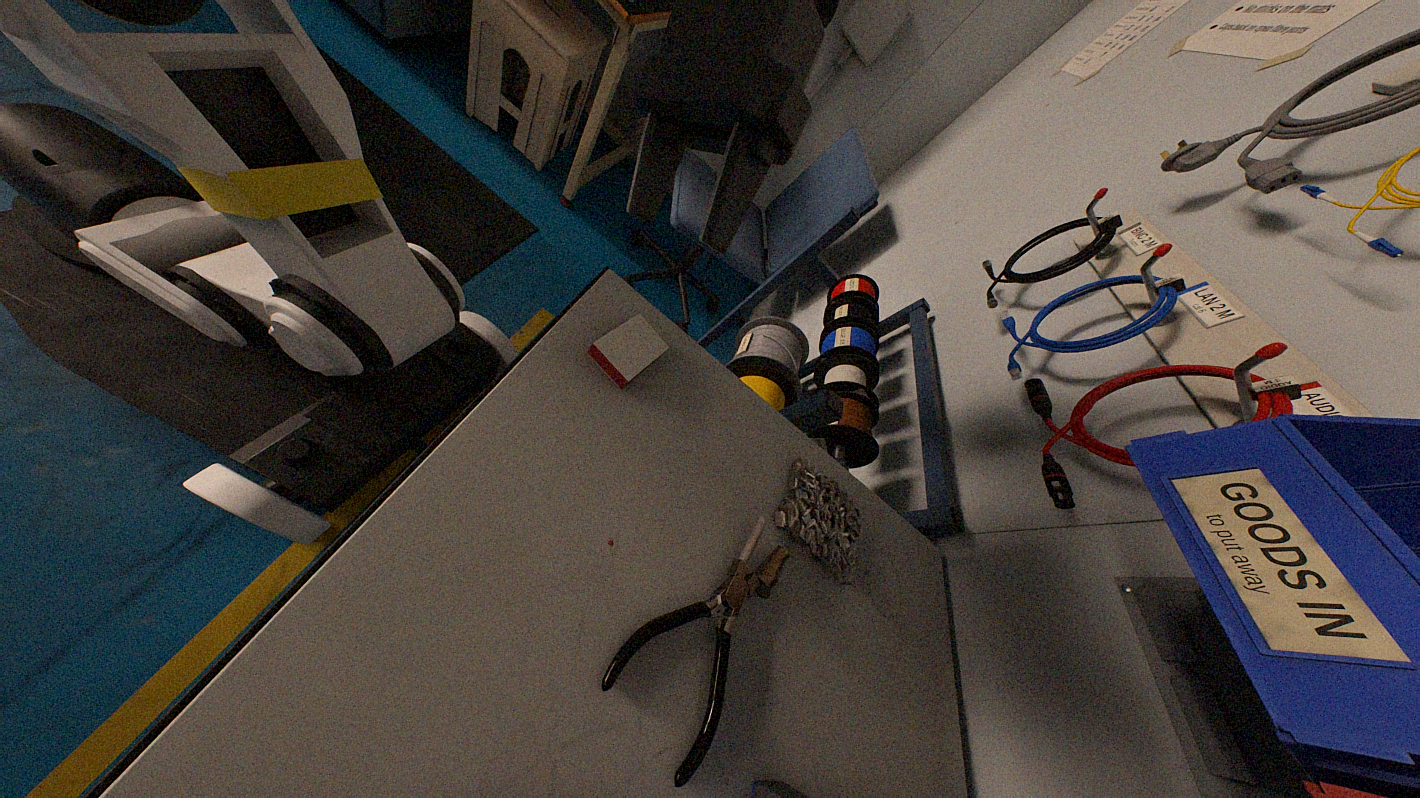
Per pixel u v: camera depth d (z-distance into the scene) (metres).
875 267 1.170
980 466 0.525
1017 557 0.428
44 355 0.614
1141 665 0.314
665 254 1.581
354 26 1.177
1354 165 0.401
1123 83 0.774
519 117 1.296
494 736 0.152
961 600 0.445
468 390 0.870
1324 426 0.176
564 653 0.178
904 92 1.379
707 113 0.192
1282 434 0.176
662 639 0.210
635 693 0.191
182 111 0.276
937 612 0.410
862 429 0.492
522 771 0.154
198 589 0.625
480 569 0.170
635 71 1.589
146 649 0.576
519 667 0.166
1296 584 0.150
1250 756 0.254
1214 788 0.257
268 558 0.683
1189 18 0.736
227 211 0.347
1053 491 0.375
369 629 0.142
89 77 0.248
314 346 0.411
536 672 0.169
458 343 0.798
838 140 1.271
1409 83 0.396
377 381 0.730
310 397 0.677
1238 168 0.493
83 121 0.510
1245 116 0.528
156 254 0.540
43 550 0.554
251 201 0.316
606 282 0.281
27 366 0.601
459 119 1.297
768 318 0.889
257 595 0.660
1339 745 0.126
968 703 0.385
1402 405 0.291
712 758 0.203
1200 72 0.636
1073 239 0.619
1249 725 0.261
